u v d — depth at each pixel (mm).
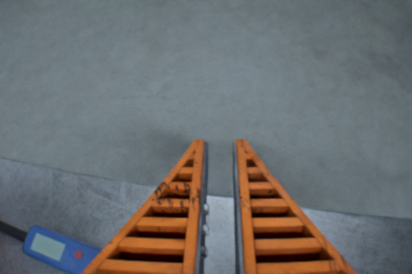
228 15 1733
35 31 1763
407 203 1226
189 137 1408
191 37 1668
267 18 1714
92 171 1353
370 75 1523
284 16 1718
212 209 362
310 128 1404
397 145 1347
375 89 1485
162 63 1597
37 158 1390
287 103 1465
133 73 1577
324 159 1336
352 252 332
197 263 90
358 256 329
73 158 1384
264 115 1442
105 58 1631
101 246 347
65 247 324
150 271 87
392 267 320
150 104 1491
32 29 1773
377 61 1563
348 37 1640
